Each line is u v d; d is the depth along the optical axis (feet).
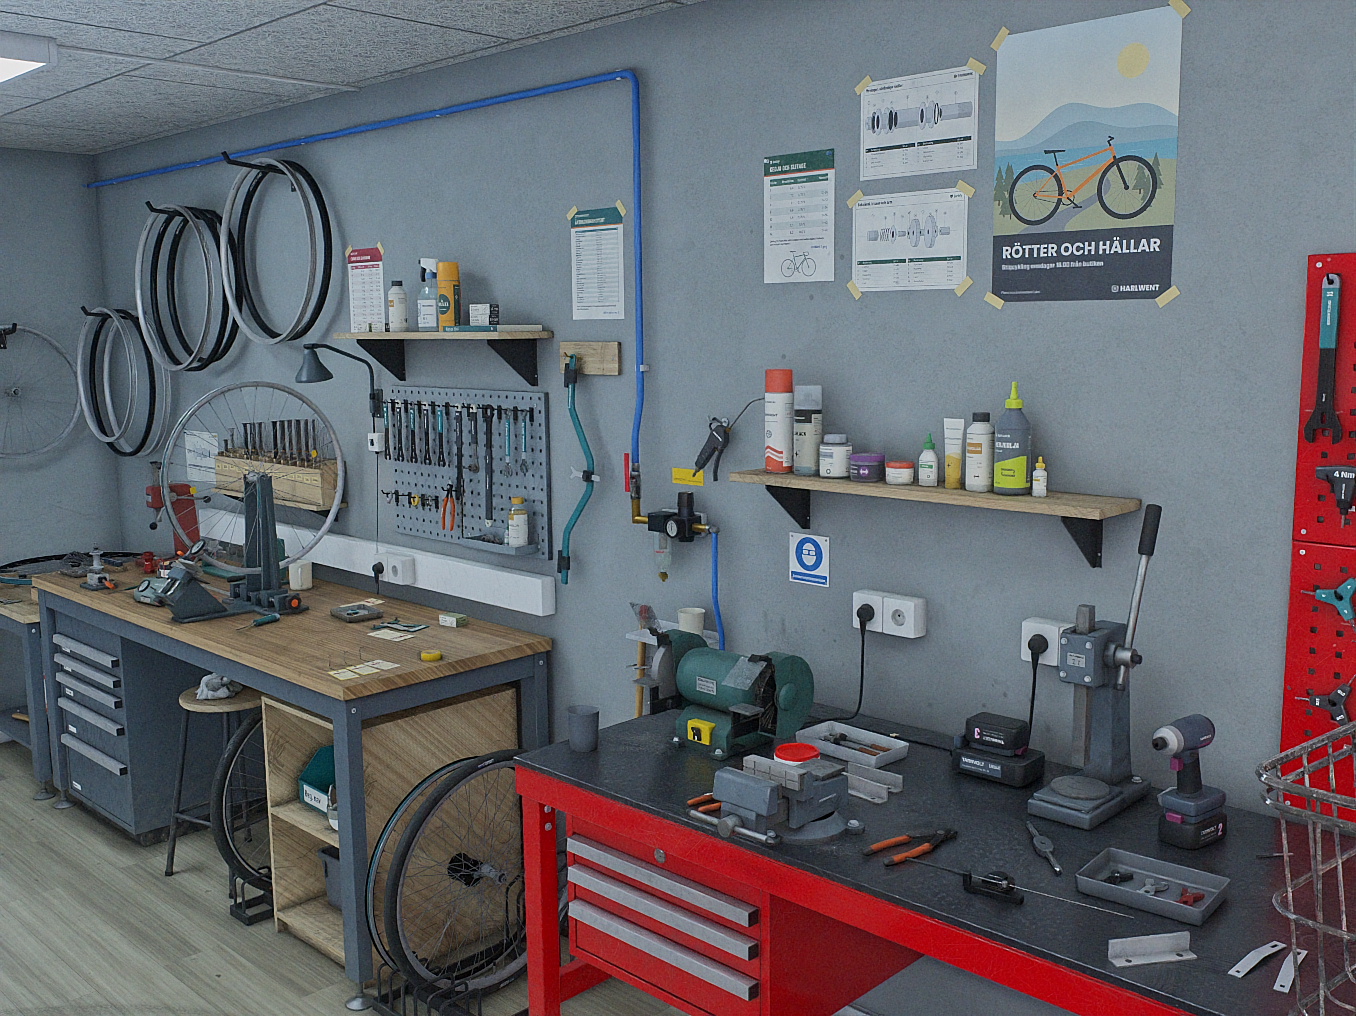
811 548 10.016
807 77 9.563
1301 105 7.188
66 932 12.673
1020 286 8.520
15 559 18.466
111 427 19.286
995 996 9.271
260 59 12.229
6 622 16.469
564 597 12.223
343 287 14.369
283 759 12.483
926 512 9.239
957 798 7.978
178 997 11.418
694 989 8.050
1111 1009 5.845
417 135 13.079
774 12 9.713
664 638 9.232
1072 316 8.288
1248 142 7.409
